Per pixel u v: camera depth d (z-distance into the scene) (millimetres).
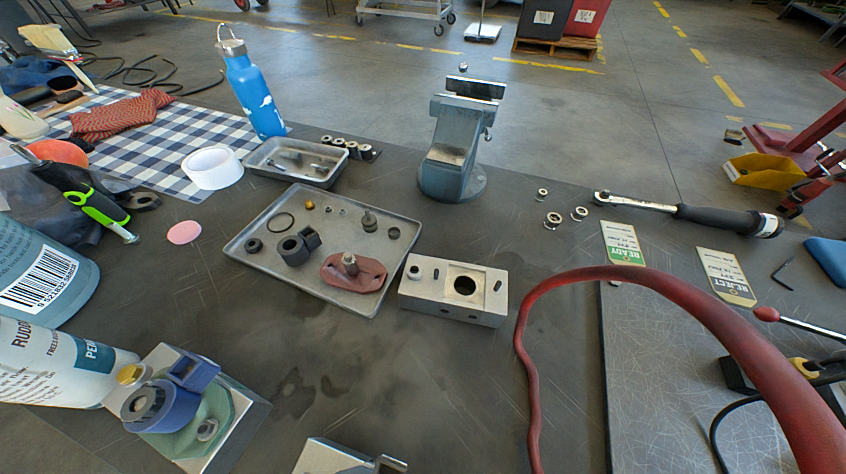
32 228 377
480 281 382
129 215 508
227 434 267
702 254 473
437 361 361
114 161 631
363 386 342
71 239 464
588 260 465
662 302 404
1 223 332
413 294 364
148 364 307
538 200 552
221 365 356
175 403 246
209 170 540
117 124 688
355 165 628
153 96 814
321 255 463
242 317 398
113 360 322
